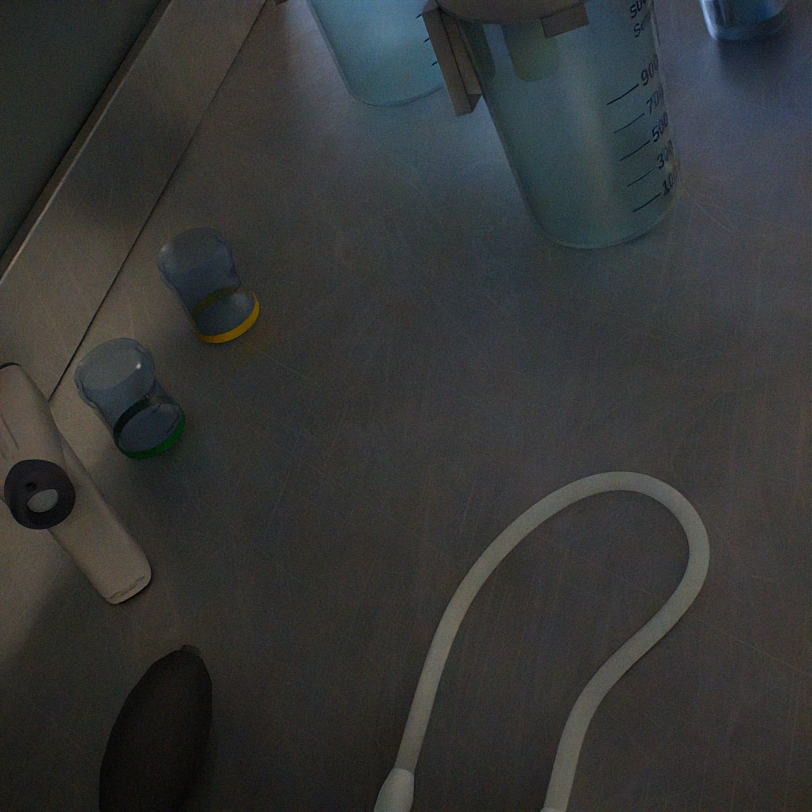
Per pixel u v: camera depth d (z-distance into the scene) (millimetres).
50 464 618
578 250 822
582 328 779
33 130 886
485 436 747
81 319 908
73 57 923
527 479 719
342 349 827
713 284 770
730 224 797
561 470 716
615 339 765
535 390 758
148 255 949
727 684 609
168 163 1000
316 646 690
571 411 740
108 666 722
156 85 986
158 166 989
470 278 834
